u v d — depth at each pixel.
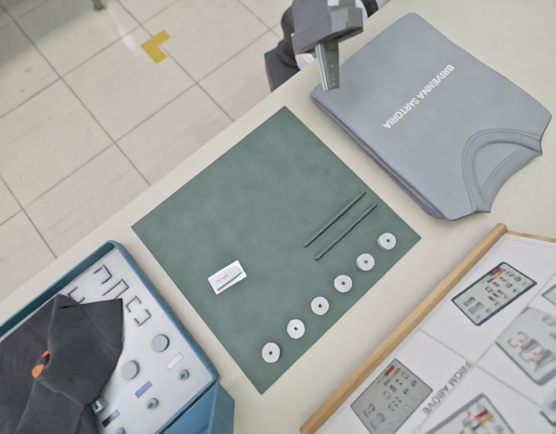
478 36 0.601
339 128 0.552
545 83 0.570
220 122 1.473
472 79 0.533
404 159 0.495
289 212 0.509
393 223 0.502
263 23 1.627
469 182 0.489
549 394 0.296
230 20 1.634
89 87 1.536
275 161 0.534
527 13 0.614
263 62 1.560
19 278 1.292
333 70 0.434
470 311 0.412
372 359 0.430
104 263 0.486
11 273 1.298
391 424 0.361
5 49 1.607
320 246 0.493
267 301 0.472
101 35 1.621
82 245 0.503
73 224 1.350
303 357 0.453
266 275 0.483
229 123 1.471
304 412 0.434
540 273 0.395
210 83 1.532
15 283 1.286
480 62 0.539
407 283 0.479
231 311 0.469
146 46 1.597
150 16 1.650
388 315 0.467
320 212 0.508
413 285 0.478
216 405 0.356
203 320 0.466
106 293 0.473
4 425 0.416
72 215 1.361
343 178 0.524
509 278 0.415
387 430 0.359
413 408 0.361
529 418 0.291
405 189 0.513
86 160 1.431
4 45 1.614
